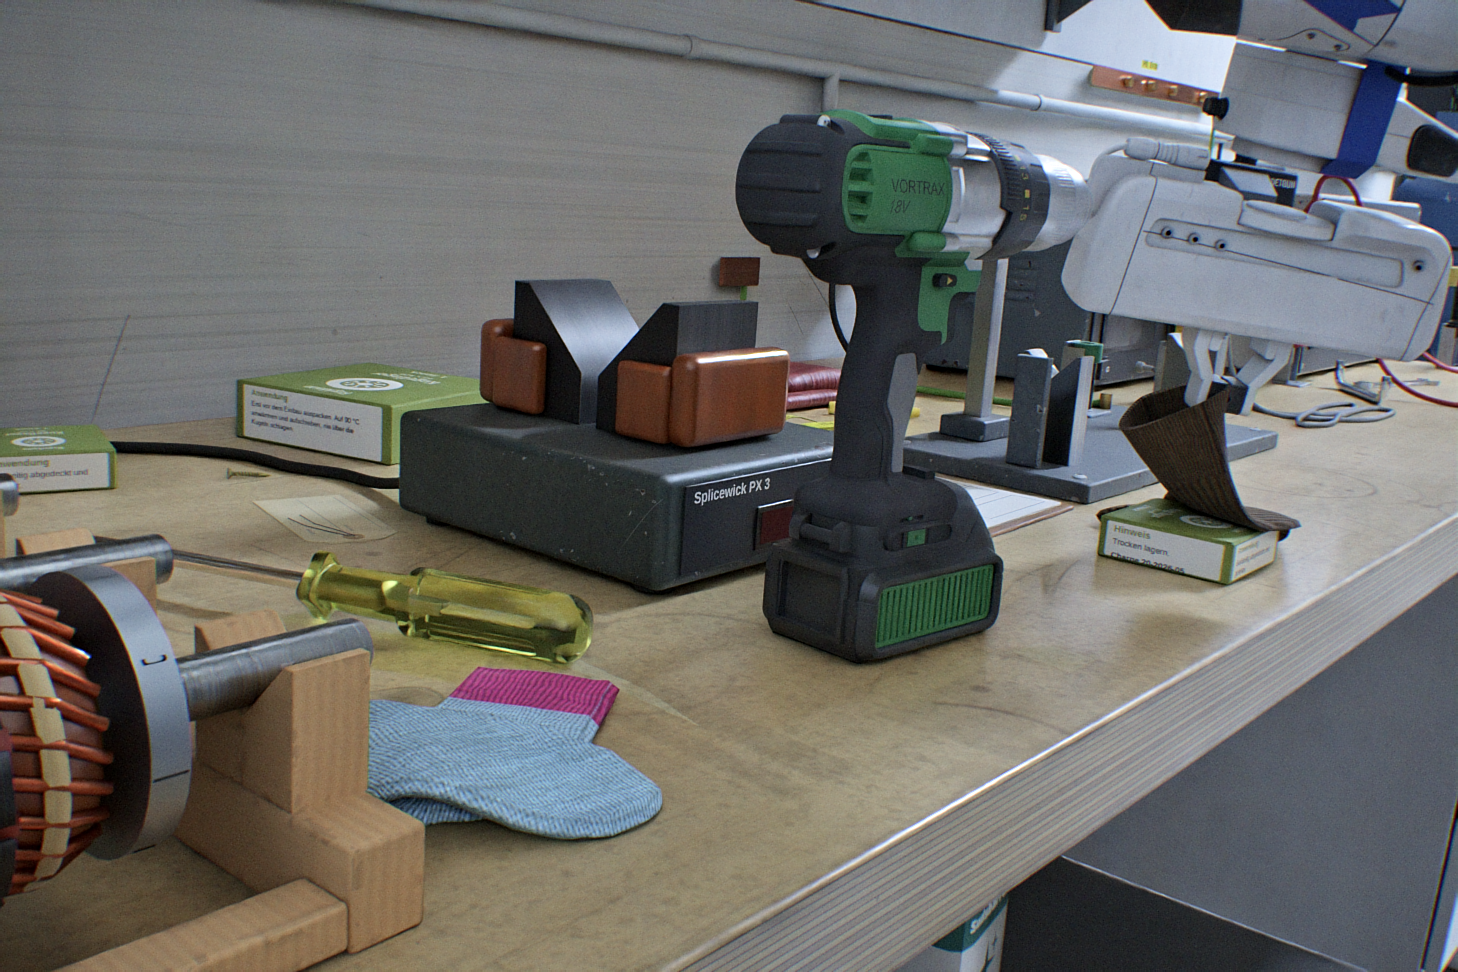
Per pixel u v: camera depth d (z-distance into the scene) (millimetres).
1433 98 2515
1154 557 786
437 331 1203
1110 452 1057
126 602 331
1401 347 761
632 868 415
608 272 1346
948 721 544
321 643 389
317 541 730
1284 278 746
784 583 618
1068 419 987
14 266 925
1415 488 1070
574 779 448
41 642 313
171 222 1004
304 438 945
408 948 366
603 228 1331
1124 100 2109
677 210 1404
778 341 1571
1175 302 748
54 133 929
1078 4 1858
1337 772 1608
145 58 967
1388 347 761
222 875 396
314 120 1076
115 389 995
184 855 405
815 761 498
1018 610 693
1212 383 775
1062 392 988
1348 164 702
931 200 568
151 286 1001
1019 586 735
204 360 1043
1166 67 2199
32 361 946
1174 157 734
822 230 536
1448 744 1525
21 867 311
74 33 926
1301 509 969
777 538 722
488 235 1226
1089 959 1982
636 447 715
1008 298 1483
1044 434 1001
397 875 367
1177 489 805
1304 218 742
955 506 626
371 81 1108
